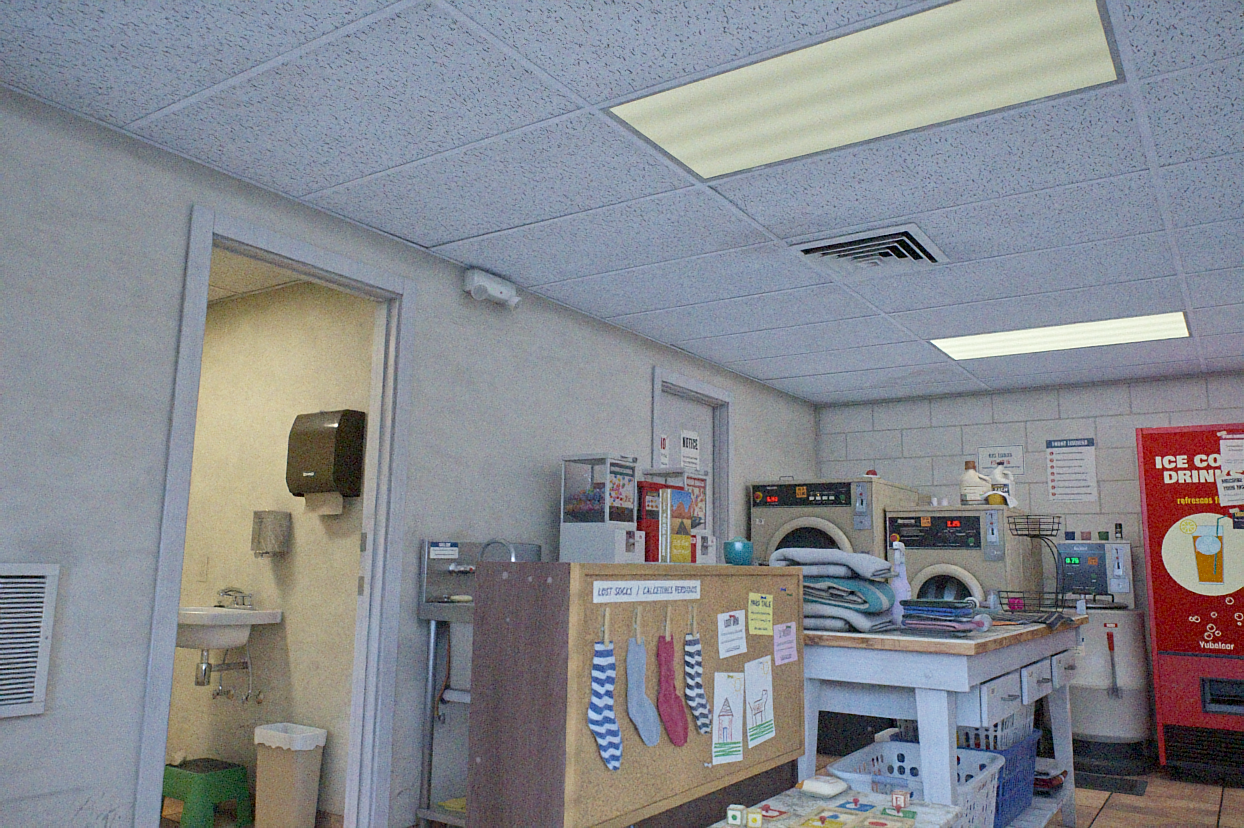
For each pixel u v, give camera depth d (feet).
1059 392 19.881
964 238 11.327
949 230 11.070
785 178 9.706
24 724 7.820
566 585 5.742
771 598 7.997
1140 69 7.453
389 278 11.524
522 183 9.931
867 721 17.312
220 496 14.005
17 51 7.483
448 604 11.269
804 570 9.063
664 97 8.055
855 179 9.664
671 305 14.501
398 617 11.233
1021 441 20.166
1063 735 13.098
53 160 8.359
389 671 11.054
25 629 7.845
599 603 5.908
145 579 8.765
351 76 7.809
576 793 5.526
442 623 11.907
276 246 10.188
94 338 8.541
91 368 8.499
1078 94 7.829
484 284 12.530
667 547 7.685
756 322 15.388
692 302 14.313
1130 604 18.091
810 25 6.931
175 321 9.208
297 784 11.472
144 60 7.561
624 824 5.908
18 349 8.001
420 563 11.671
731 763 7.190
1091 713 16.567
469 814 5.908
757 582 7.802
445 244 11.871
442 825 11.606
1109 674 16.565
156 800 8.638
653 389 16.584
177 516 9.014
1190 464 16.412
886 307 14.381
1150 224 10.755
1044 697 17.437
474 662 6.064
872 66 7.492
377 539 11.266
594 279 13.251
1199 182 9.573
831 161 9.273
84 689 8.238
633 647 6.134
